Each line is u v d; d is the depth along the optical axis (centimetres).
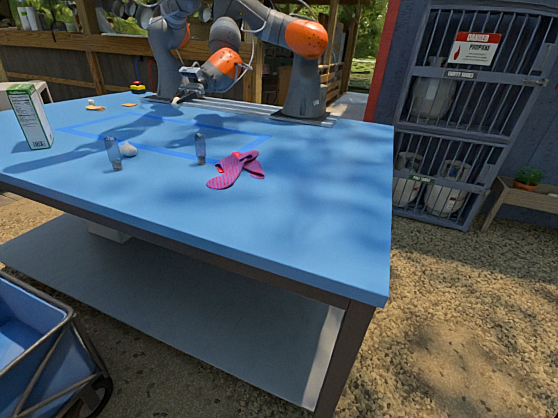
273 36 126.7
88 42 329.9
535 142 210.2
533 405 110.8
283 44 128.5
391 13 205.4
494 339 138.1
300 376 95.7
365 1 766.5
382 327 141.3
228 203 68.5
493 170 190.3
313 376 95.9
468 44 163.6
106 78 352.4
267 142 112.1
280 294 127.3
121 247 149.2
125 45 311.7
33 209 216.5
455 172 215.7
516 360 129.0
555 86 190.3
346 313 52.3
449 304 156.9
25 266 133.2
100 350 122.7
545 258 197.9
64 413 82.0
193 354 100.5
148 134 113.3
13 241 148.4
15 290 86.2
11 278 86.2
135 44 306.0
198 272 136.5
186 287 127.7
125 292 123.1
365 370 121.4
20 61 400.6
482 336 139.2
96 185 72.9
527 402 112.1
